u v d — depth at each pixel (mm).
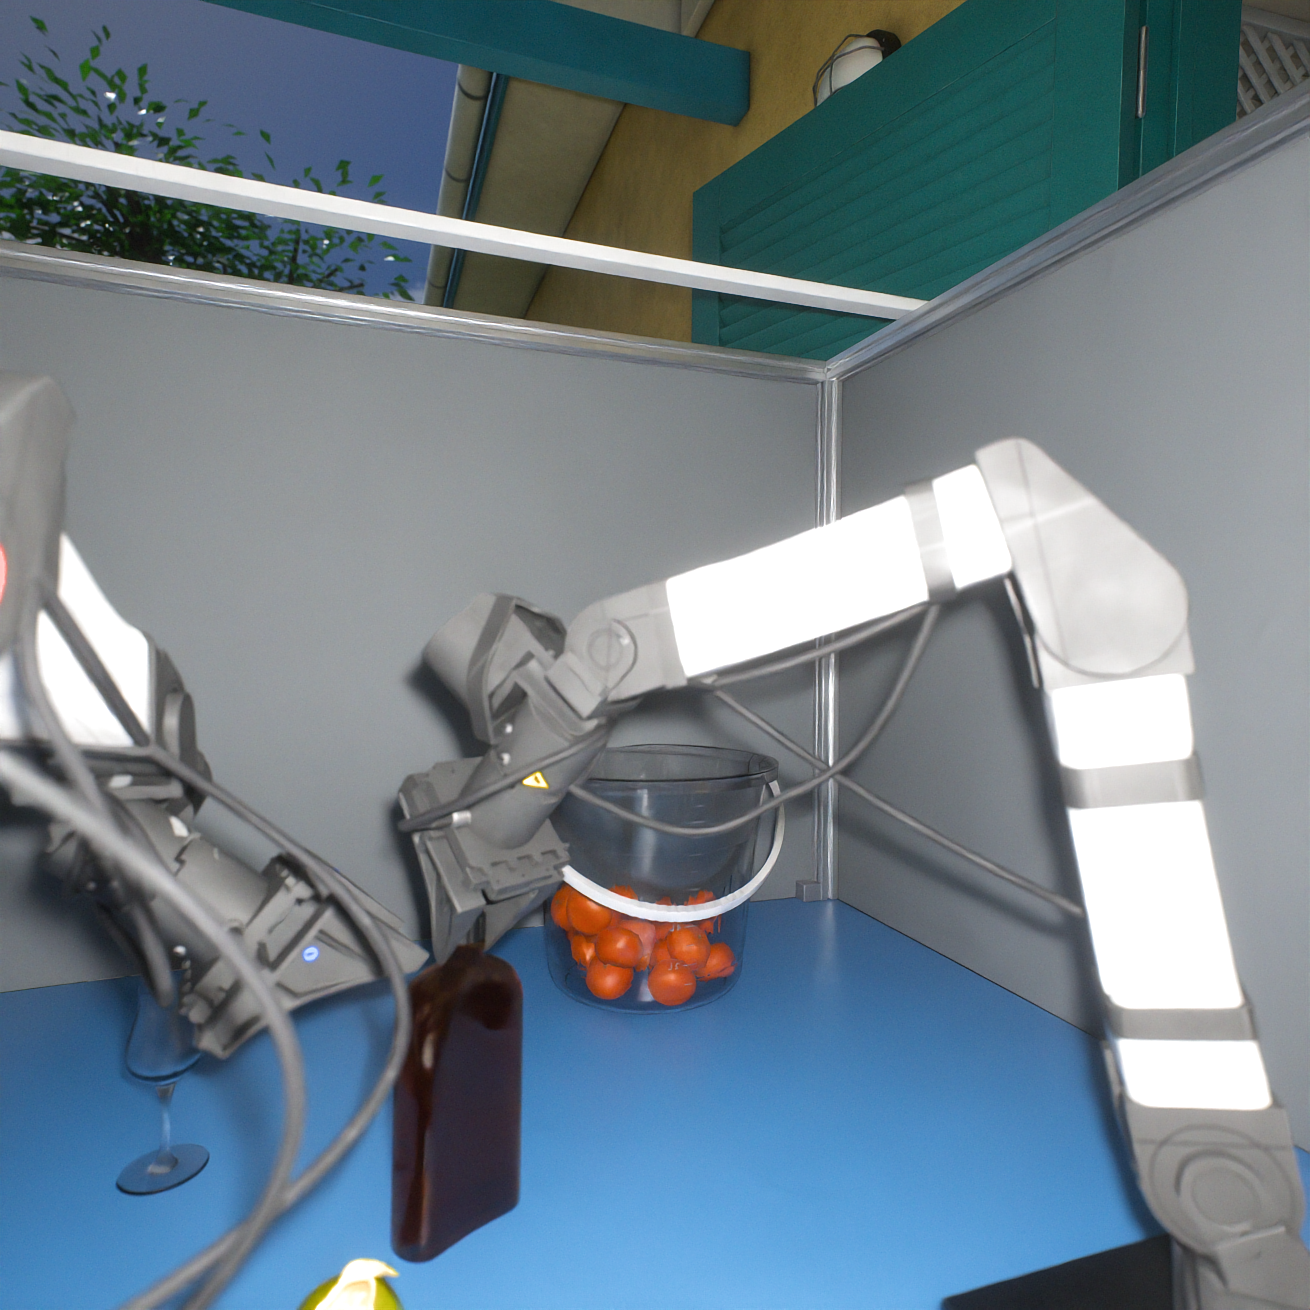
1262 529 732
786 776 1343
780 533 1334
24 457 288
